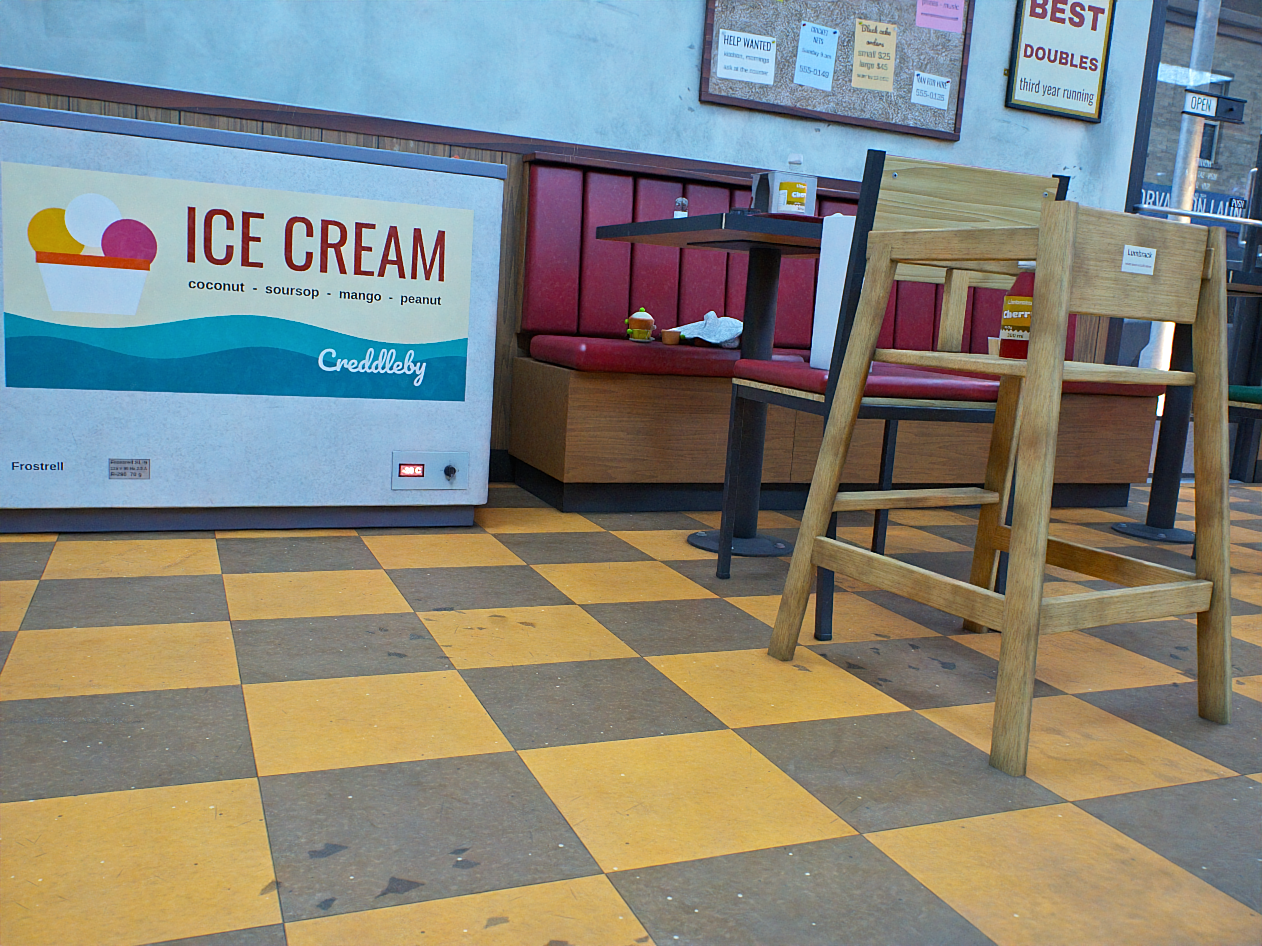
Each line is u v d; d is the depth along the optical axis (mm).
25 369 2169
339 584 2041
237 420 2344
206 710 1403
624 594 2114
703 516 2979
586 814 1192
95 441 2241
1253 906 1097
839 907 1040
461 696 1516
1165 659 1937
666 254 3258
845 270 1958
